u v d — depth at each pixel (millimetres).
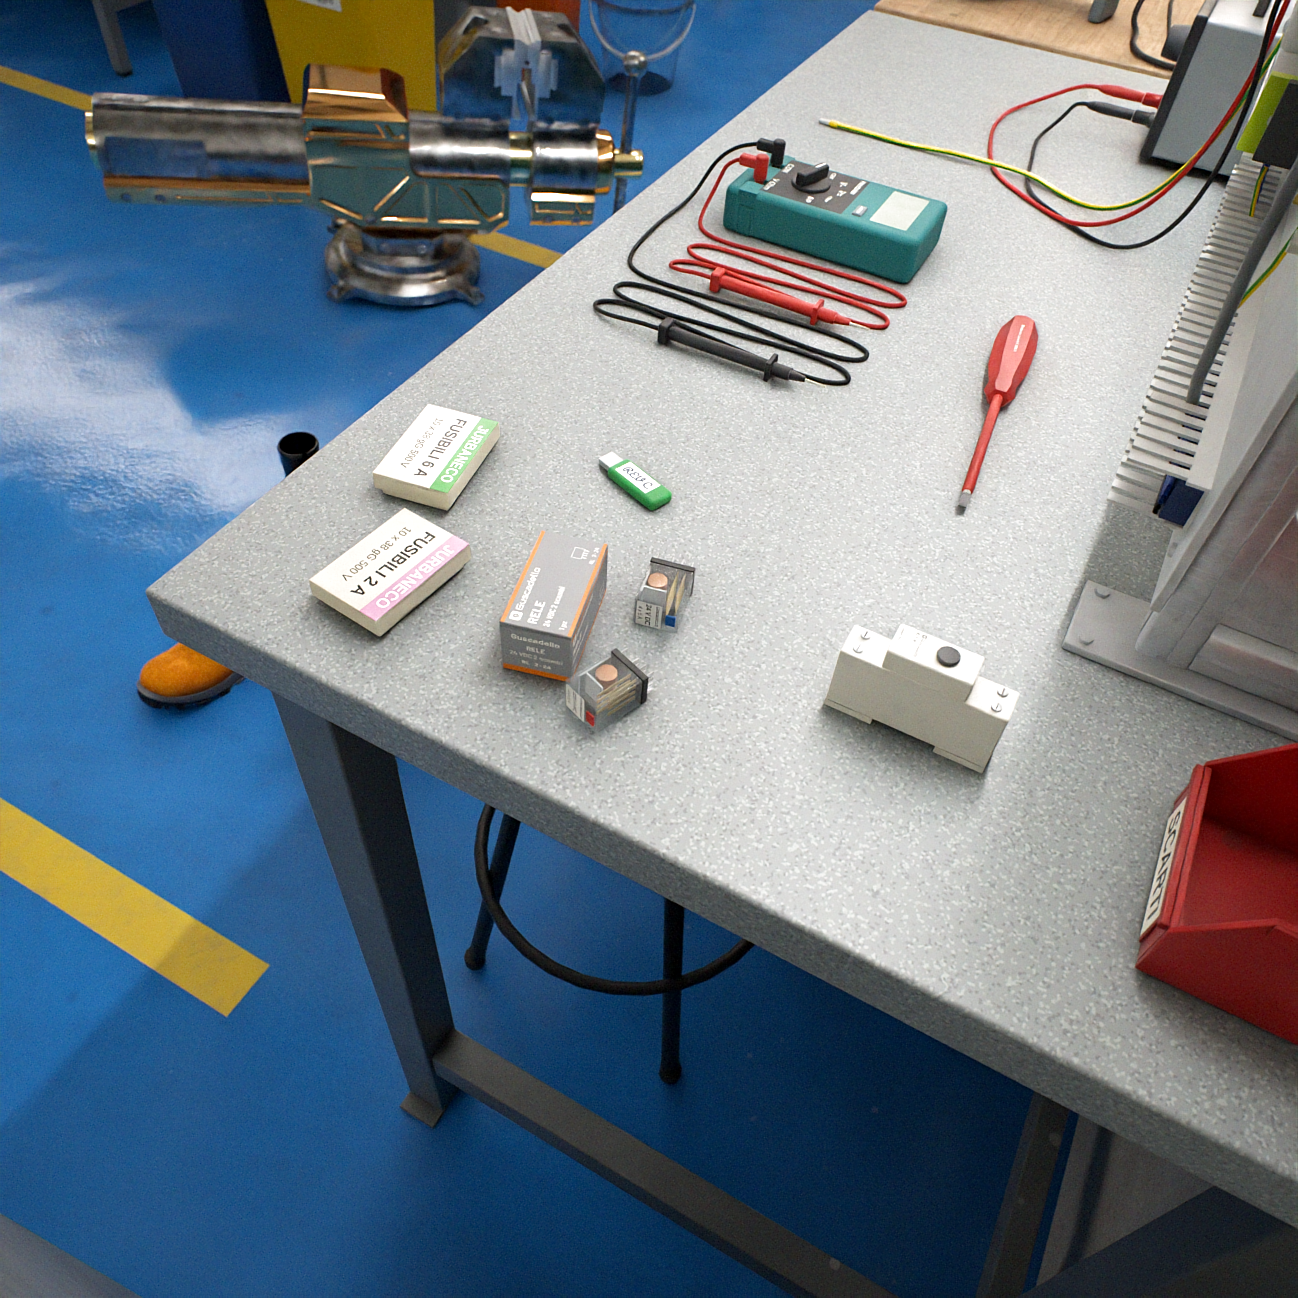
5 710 1632
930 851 515
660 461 704
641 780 534
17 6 3543
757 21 3811
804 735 558
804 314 825
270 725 1639
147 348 2284
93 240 2569
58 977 1359
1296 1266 525
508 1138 1258
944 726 538
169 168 2194
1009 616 624
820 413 749
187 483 2001
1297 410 474
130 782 1558
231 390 2200
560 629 548
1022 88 1169
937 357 804
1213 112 992
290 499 660
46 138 2915
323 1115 1264
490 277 2550
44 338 2289
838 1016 1377
